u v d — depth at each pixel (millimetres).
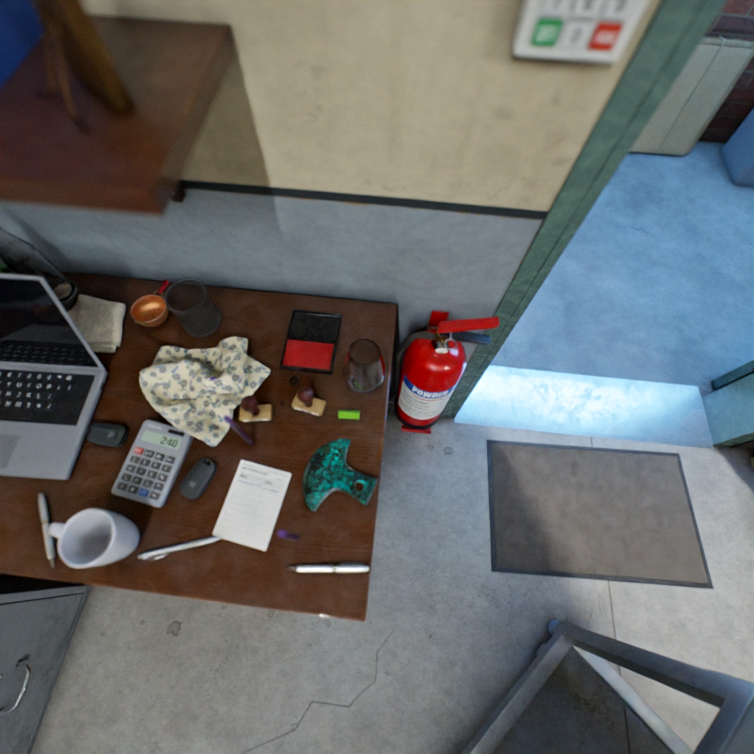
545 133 526
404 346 881
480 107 506
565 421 1552
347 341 853
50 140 366
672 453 1500
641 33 421
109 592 1295
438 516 1405
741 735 566
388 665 1216
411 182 619
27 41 424
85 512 606
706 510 1416
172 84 404
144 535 686
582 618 1272
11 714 1044
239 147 597
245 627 1257
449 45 450
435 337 840
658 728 1065
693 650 1236
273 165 619
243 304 891
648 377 1640
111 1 449
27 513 700
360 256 786
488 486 1450
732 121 2165
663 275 1866
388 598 1294
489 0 411
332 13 435
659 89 462
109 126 376
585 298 1807
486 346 1036
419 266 792
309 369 811
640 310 1781
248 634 1248
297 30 453
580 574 1323
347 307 889
